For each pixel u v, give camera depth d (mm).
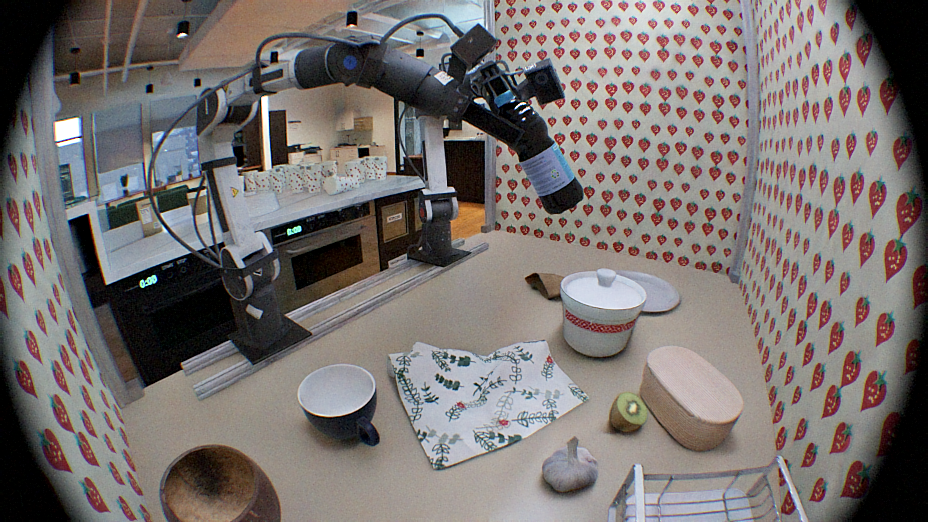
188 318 937
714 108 736
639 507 203
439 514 293
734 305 674
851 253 211
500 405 445
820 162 298
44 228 207
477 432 392
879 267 154
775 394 352
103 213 853
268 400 440
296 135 8472
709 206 834
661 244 957
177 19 3037
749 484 248
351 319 672
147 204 976
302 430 394
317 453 361
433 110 386
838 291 232
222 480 249
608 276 522
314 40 6189
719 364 482
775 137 516
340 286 1505
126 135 4512
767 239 567
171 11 2722
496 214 1274
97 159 4022
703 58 700
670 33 729
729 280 814
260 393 452
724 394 340
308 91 8395
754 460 277
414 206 1846
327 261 1466
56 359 162
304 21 3531
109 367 325
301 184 1667
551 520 278
